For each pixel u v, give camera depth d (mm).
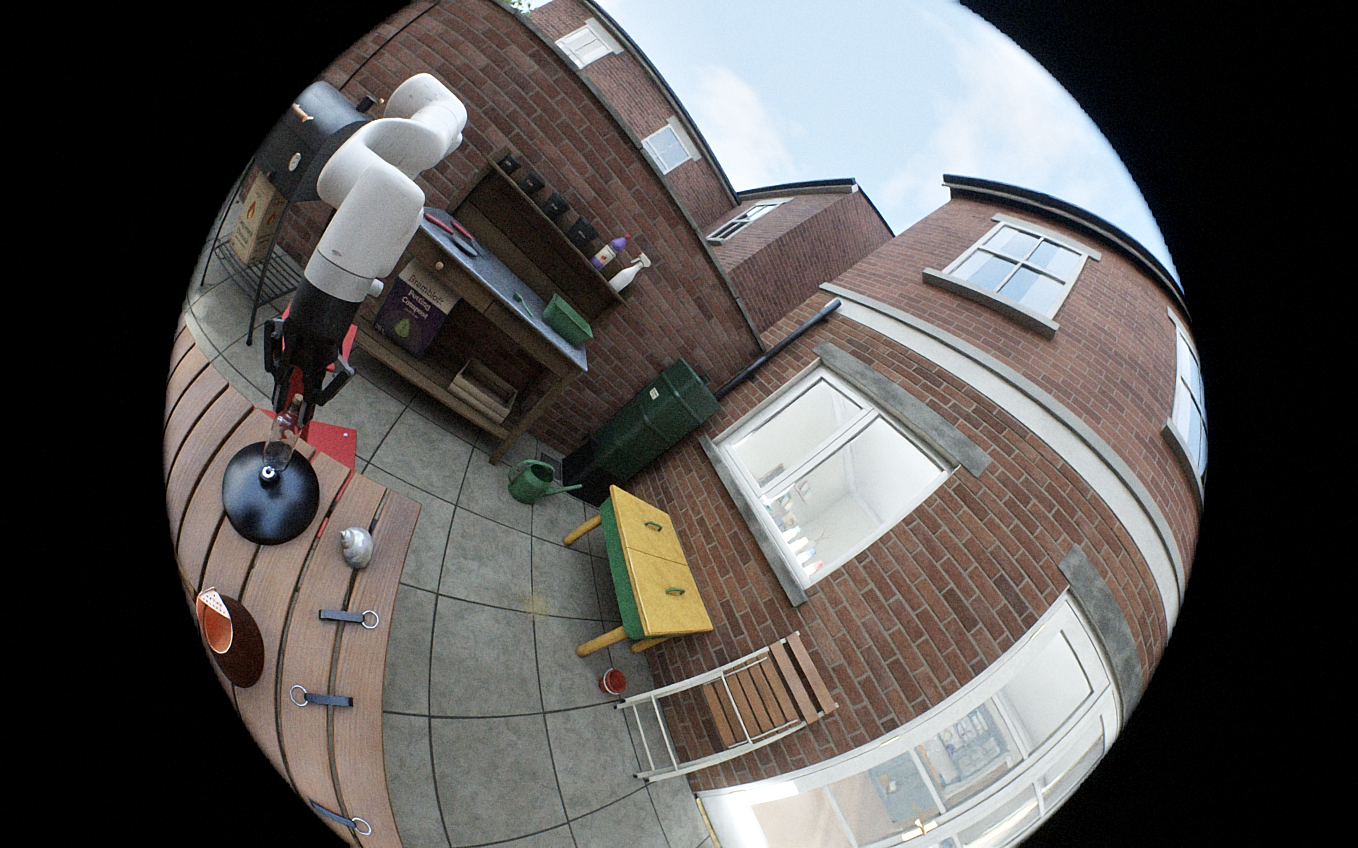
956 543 898
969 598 759
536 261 1247
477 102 576
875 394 1484
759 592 1329
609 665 1202
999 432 947
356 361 872
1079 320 701
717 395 2145
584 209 1177
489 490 1331
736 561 1491
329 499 229
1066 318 776
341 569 203
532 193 952
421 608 677
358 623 187
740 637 1251
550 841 342
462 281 842
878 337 1649
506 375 1632
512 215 1039
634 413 1901
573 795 552
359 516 266
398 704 397
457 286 845
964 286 1284
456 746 439
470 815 276
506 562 1150
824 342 1899
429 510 944
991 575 738
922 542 998
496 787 413
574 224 1121
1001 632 602
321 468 233
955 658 674
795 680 947
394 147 133
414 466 981
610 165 1056
